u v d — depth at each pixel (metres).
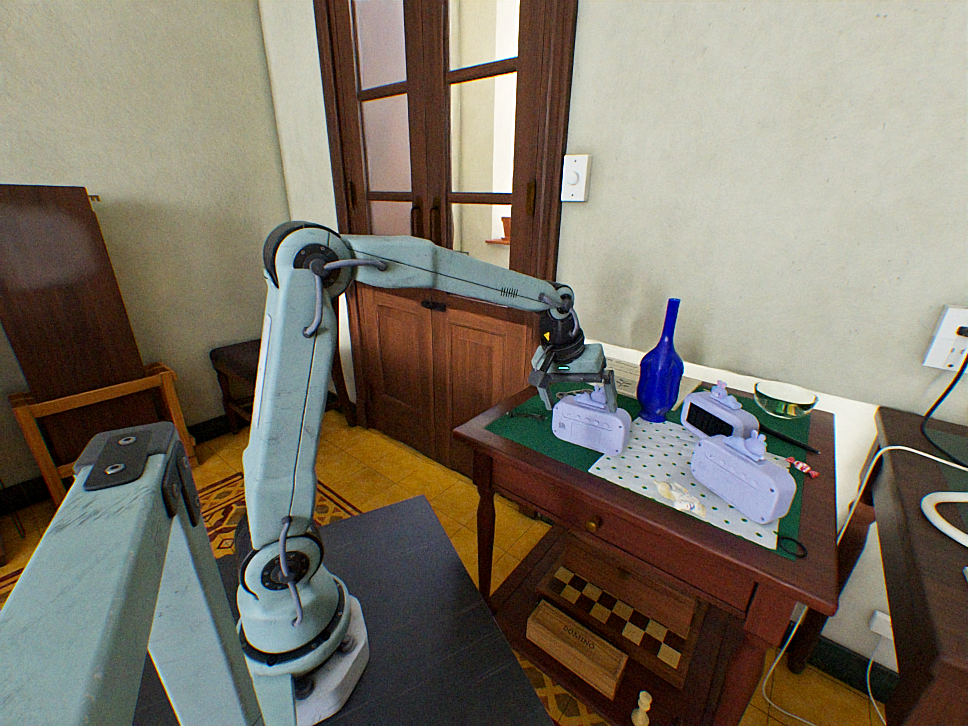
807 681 1.059
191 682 0.229
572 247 1.197
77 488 0.160
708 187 0.949
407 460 1.914
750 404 0.931
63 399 1.436
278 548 0.450
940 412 0.815
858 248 0.822
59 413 1.456
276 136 1.952
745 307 0.971
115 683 0.106
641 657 0.890
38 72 1.350
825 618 0.992
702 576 0.593
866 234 0.809
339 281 0.402
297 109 1.811
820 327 0.895
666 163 0.988
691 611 0.900
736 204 0.926
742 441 0.597
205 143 1.744
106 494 0.157
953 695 0.397
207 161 1.765
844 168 0.802
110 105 1.497
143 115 1.572
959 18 0.671
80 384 1.481
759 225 0.910
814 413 0.898
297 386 0.406
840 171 0.807
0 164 1.334
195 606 0.215
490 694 0.545
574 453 0.730
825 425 0.849
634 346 1.165
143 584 0.135
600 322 1.209
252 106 1.846
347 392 2.097
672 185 0.994
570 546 1.069
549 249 1.213
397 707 0.529
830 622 1.050
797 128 0.828
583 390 0.962
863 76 0.753
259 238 2.002
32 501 1.581
